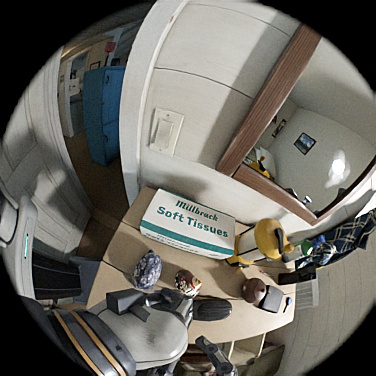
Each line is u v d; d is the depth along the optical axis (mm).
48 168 317
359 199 169
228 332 173
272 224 225
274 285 301
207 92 163
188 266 272
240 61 99
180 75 140
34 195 217
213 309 201
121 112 193
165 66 123
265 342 537
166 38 66
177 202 290
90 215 1018
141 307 57
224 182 325
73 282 370
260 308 228
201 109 192
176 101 185
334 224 323
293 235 459
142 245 262
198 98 175
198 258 294
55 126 253
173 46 85
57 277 229
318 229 381
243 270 311
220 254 261
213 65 117
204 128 223
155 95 176
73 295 305
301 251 303
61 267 309
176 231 246
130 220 286
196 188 366
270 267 345
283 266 365
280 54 56
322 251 316
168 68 127
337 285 345
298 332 345
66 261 532
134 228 279
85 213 909
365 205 158
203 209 306
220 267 297
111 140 1324
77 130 1598
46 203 342
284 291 292
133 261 230
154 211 254
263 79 115
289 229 427
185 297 113
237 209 399
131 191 426
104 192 1285
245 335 168
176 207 281
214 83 146
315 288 551
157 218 247
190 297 114
